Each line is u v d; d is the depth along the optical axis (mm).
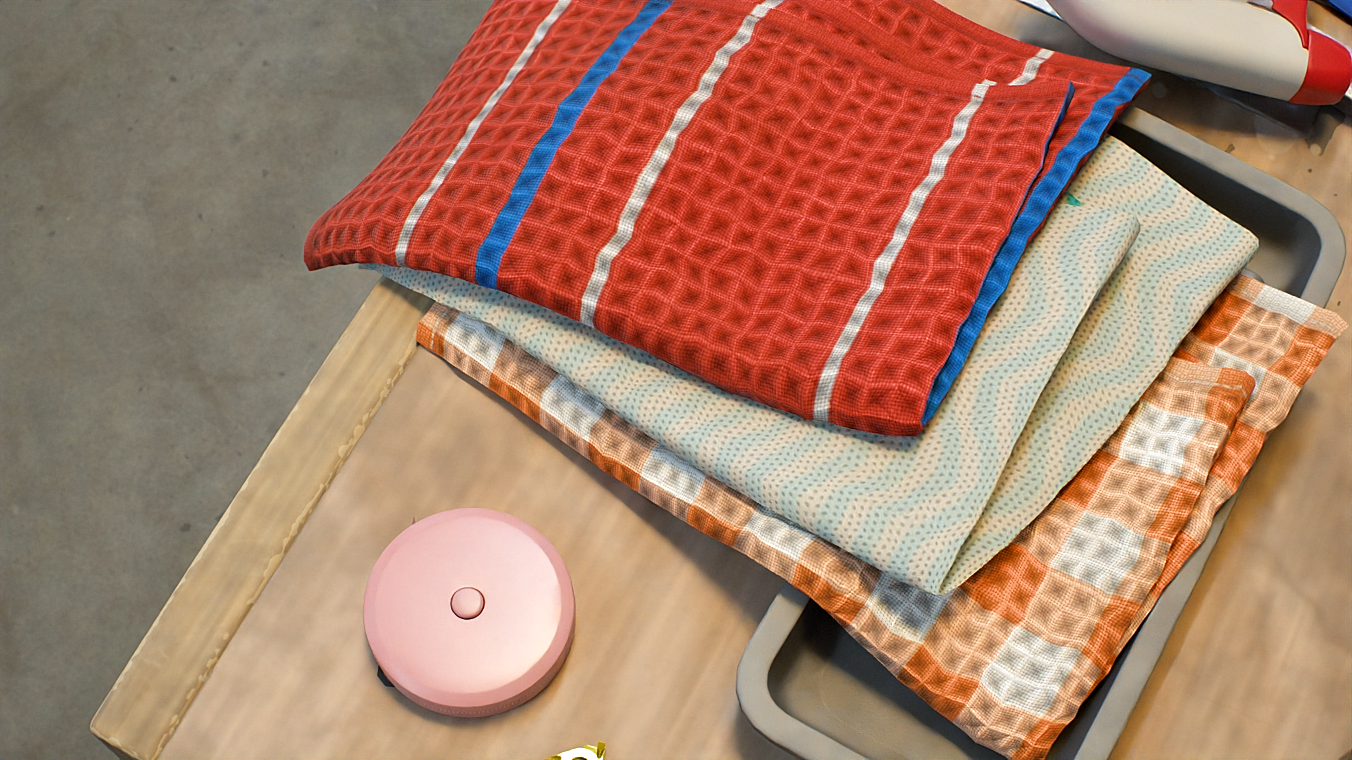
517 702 429
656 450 444
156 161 1553
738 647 441
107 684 1354
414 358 473
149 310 1491
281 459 461
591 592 447
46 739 1334
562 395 456
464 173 471
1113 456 436
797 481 419
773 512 424
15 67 1597
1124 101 467
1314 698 436
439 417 466
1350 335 480
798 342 432
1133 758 430
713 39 479
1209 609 446
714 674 438
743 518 426
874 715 431
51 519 1411
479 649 427
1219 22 482
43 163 1552
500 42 507
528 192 458
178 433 1444
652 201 451
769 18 484
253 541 451
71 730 1338
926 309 427
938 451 420
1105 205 459
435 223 465
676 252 447
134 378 1464
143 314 1490
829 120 467
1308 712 435
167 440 1441
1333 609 446
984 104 469
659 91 467
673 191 452
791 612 422
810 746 409
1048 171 451
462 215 462
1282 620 445
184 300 1496
